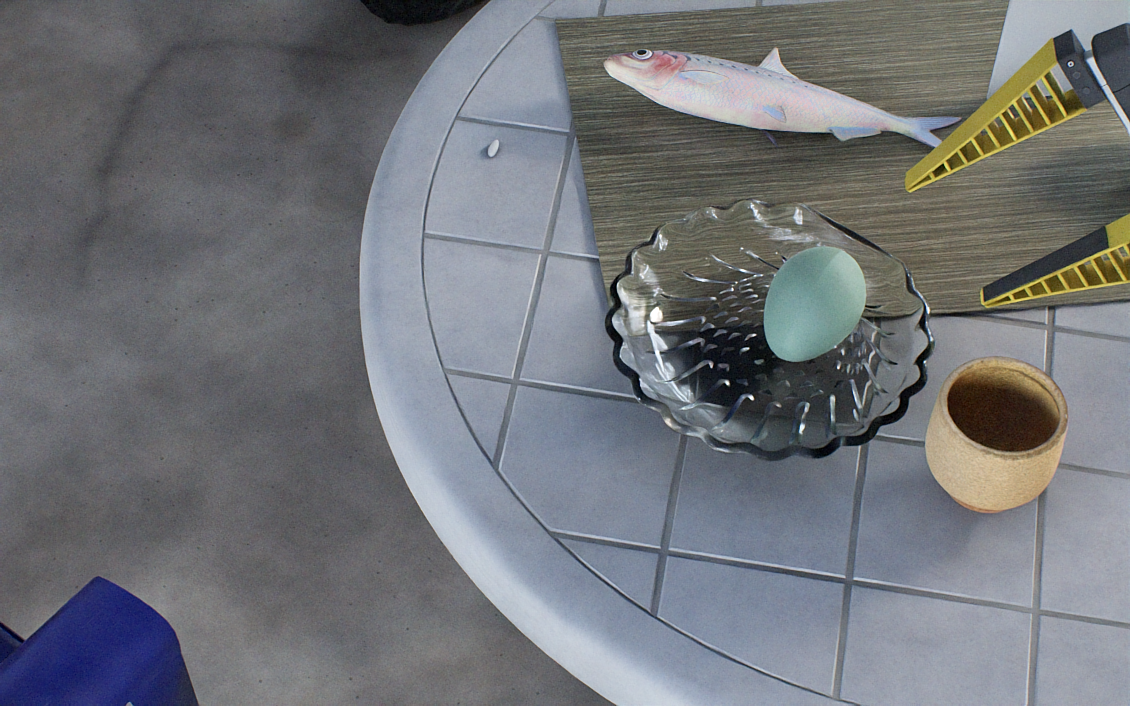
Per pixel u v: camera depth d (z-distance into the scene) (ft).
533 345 5.063
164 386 7.916
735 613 4.655
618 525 4.778
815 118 5.417
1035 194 5.372
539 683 7.244
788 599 4.679
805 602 4.676
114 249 8.288
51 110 8.700
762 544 4.759
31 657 4.732
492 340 5.068
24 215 8.374
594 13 5.712
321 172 8.546
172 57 8.891
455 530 4.806
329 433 7.815
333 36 8.987
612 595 4.673
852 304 4.933
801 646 4.612
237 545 7.527
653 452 4.895
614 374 5.020
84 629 4.783
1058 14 5.369
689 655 4.592
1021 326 5.142
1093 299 5.181
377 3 8.888
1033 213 5.336
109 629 4.786
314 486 7.679
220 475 7.695
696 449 4.903
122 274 8.217
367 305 5.141
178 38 8.955
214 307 8.137
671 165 5.395
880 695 4.549
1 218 8.362
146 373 7.949
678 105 5.427
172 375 7.947
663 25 5.682
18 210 8.388
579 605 4.656
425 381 4.993
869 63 5.622
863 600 4.683
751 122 5.423
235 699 7.177
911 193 5.363
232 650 7.285
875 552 4.755
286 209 8.429
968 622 4.658
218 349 8.022
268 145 8.622
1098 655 4.620
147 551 7.503
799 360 4.965
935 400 5.002
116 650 4.758
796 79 5.486
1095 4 5.361
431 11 8.870
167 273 8.226
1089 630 4.655
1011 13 5.347
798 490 4.846
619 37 5.652
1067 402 5.010
